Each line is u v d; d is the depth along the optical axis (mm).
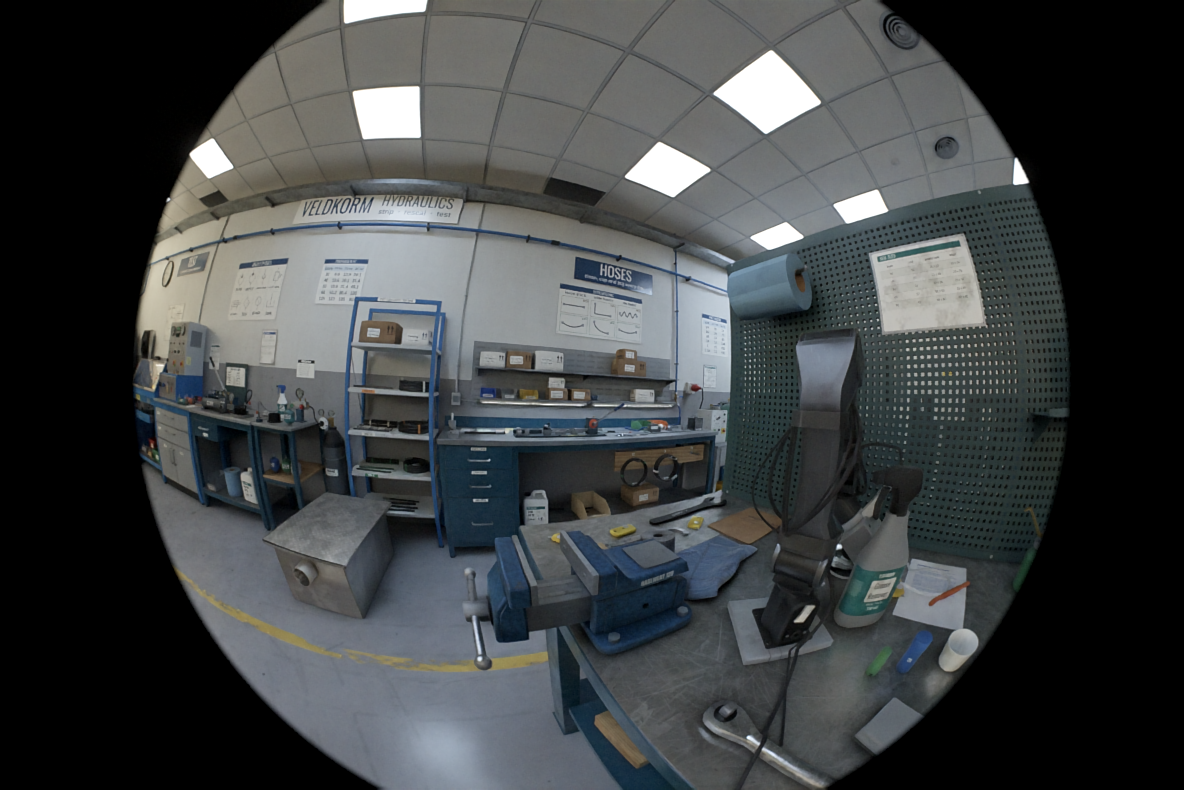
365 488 1789
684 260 3284
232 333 1069
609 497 2740
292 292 1459
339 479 1513
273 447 1341
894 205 1461
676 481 3084
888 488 238
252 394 1235
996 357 175
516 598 242
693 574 464
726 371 3540
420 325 2069
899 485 225
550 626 289
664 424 2840
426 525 1973
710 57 844
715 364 3449
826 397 250
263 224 1140
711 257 3304
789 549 280
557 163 2045
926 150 635
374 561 1100
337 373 1724
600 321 2772
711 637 285
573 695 473
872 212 1734
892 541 210
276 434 1372
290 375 1482
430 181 1844
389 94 887
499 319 2367
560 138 1728
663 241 3047
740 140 1528
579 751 357
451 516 1623
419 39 545
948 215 234
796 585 257
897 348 442
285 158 868
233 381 1078
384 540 1329
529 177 2222
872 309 503
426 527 1940
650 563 360
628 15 621
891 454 437
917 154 742
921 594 167
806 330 701
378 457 1872
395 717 281
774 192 2054
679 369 3188
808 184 1776
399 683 466
